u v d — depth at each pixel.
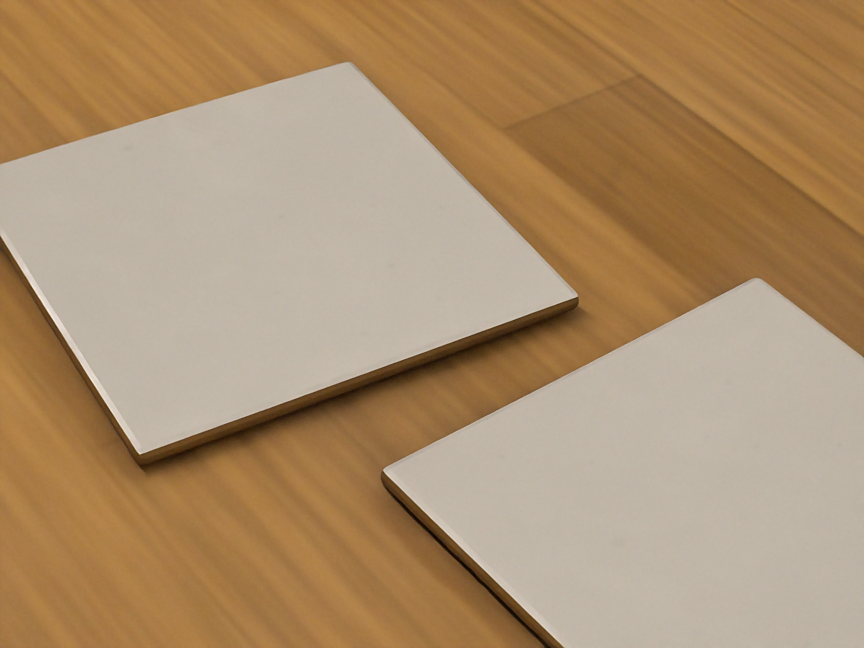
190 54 0.445
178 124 0.413
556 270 0.390
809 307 0.385
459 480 0.335
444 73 0.443
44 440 0.346
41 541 0.327
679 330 0.368
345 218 0.390
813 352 0.365
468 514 0.329
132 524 0.331
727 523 0.330
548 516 0.330
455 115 0.430
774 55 0.457
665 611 0.314
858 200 0.414
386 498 0.339
